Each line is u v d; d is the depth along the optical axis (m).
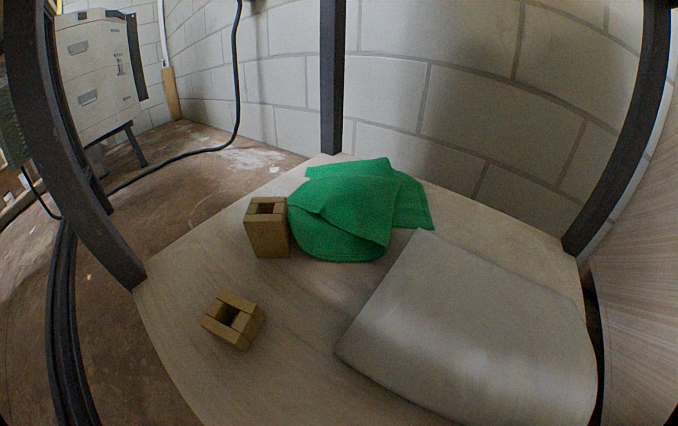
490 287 0.142
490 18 0.266
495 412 0.061
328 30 0.247
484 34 0.296
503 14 0.243
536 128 0.324
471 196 0.512
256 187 0.671
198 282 0.165
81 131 0.432
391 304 0.124
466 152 0.467
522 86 0.304
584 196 0.289
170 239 0.469
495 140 0.404
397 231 0.227
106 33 0.371
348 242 0.213
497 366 0.081
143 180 0.717
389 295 0.129
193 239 0.207
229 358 0.116
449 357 0.093
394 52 0.442
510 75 0.309
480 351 0.092
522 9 0.209
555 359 0.070
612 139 0.191
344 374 0.115
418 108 0.488
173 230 0.496
